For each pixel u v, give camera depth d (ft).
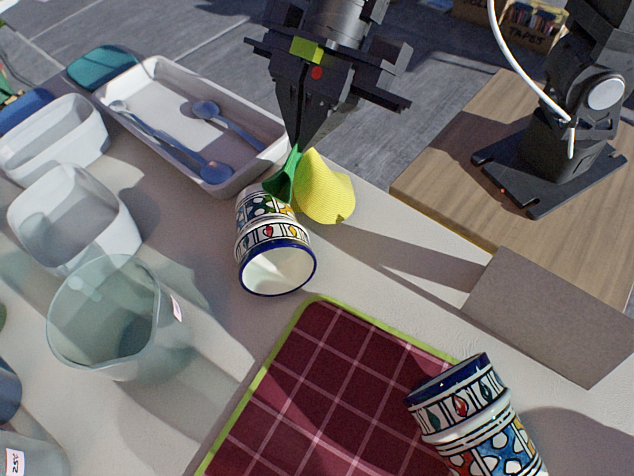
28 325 1.339
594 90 1.138
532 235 1.414
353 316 1.268
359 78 0.944
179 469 1.045
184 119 1.937
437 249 1.404
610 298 1.242
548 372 1.121
